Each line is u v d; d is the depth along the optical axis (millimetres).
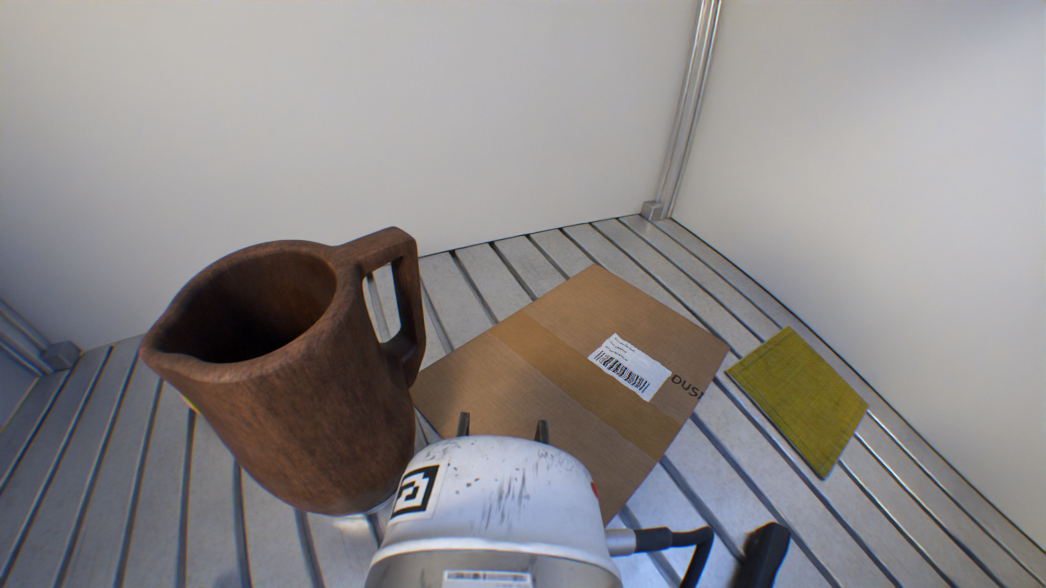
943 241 229
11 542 96
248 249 160
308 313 205
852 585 160
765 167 431
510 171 450
